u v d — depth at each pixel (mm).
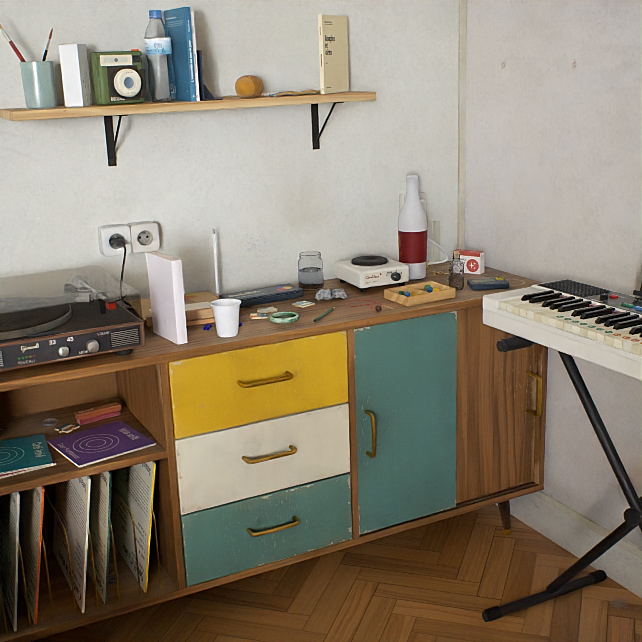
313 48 2468
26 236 2238
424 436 2390
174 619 2334
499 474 2560
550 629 2241
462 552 2599
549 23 2356
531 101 2460
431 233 2773
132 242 2320
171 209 2389
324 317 2235
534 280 2522
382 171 2649
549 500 2635
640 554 2342
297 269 2594
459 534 2696
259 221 2509
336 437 2258
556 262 2469
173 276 2017
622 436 2348
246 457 2144
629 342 1797
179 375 2032
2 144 2167
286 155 2502
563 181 2398
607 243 2292
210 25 2328
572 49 2298
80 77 2081
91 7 2189
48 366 1942
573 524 2556
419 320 2300
